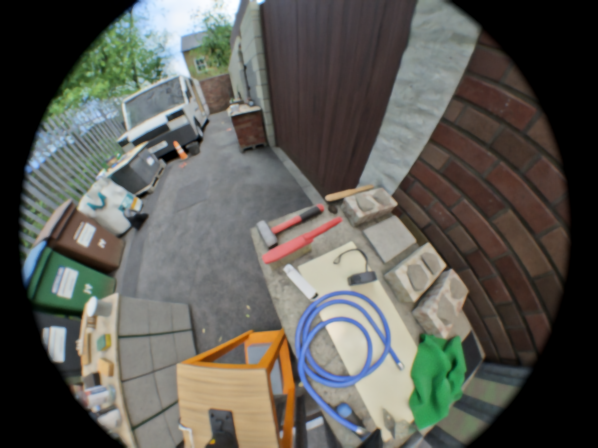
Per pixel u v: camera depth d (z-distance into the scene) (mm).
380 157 517
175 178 2086
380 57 322
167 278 1067
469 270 282
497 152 136
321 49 523
